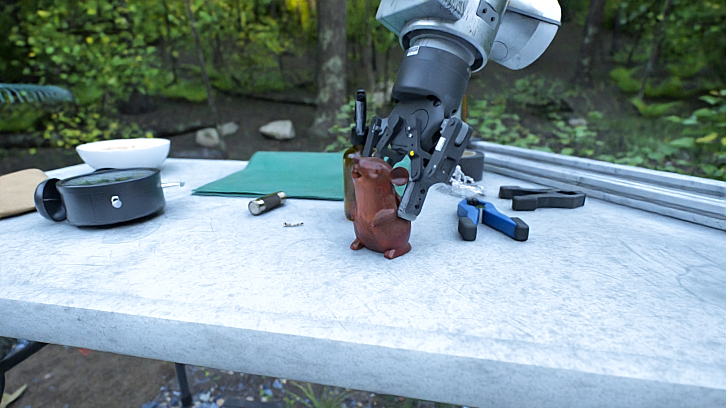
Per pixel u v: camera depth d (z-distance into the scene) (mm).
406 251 377
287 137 6231
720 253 374
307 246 397
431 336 250
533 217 484
